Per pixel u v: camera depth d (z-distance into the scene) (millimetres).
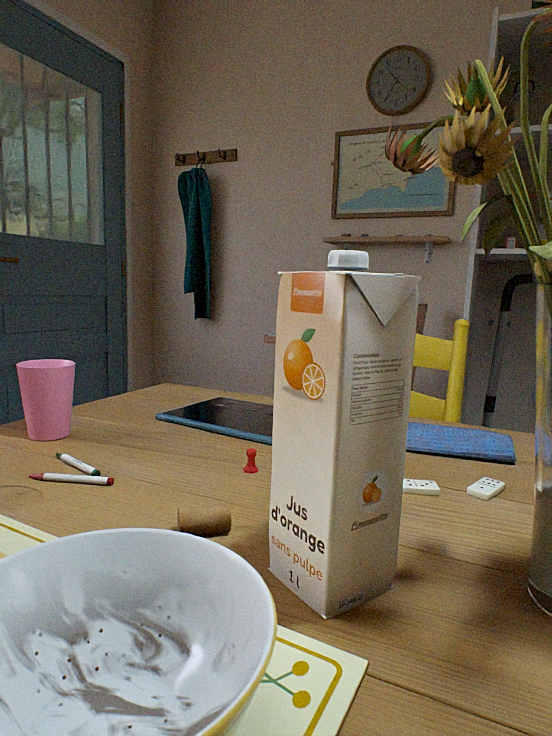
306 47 2321
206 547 253
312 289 300
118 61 2466
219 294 2699
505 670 275
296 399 319
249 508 466
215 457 602
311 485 312
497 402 2163
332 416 292
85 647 241
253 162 2512
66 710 216
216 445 647
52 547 248
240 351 2688
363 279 281
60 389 633
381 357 301
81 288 2395
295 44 2342
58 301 2295
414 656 283
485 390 2177
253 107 2474
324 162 2355
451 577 364
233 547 395
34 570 240
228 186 2591
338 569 308
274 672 261
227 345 2719
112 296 2591
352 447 299
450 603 333
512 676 271
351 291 281
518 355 2103
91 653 240
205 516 406
